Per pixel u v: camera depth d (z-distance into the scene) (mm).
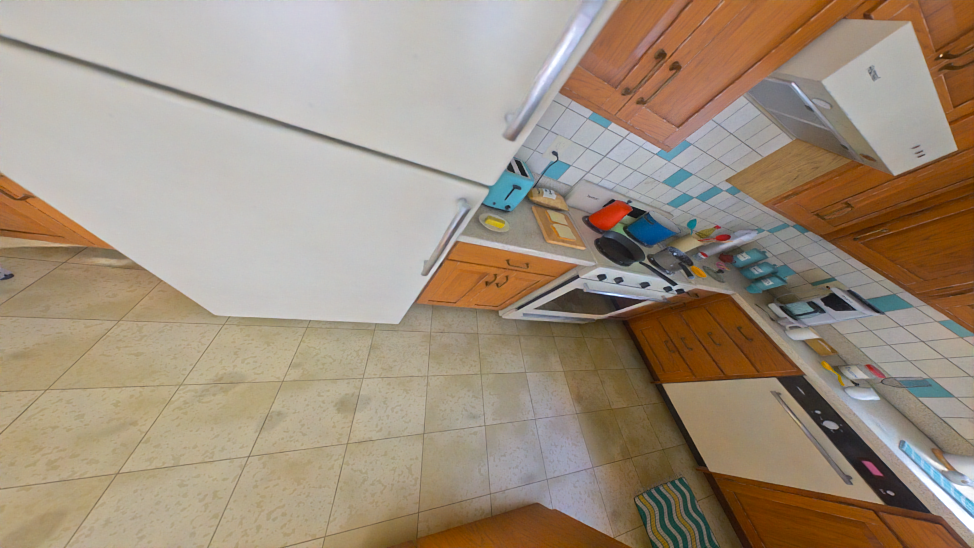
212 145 370
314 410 991
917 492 924
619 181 1284
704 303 1671
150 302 1010
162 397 854
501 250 921
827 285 1574
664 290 1276
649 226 1337
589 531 843
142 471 742
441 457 1055
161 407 838
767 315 1446
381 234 596
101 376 831
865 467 1022
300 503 821
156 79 293
